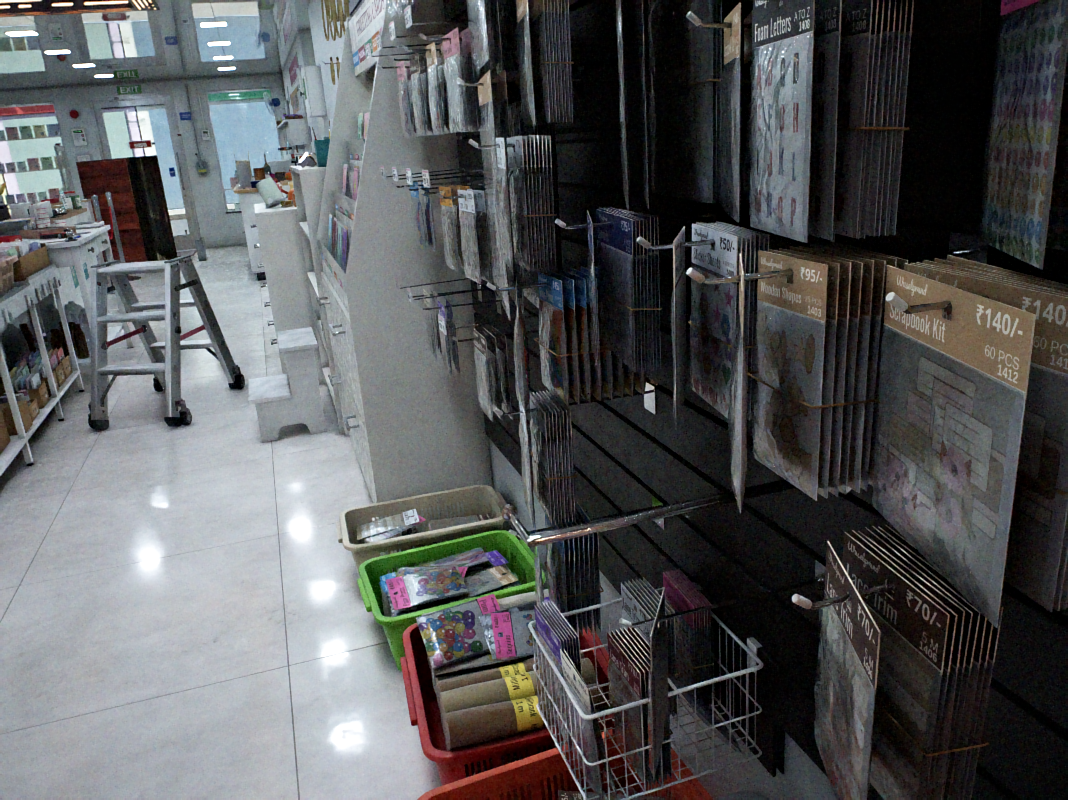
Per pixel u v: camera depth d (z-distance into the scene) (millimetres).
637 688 1113
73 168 10941
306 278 4422
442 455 2653
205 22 6560
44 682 2113
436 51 1839
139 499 3219
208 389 4660
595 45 1354
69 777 1775
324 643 2196
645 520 846
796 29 590
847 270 610
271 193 4437
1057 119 438
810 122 583
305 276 4418
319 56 5974
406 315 2494
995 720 758
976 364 482
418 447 2620
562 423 1279
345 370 3014
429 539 2364
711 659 1320
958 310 497
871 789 961
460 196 1706
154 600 2472
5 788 1755
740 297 637
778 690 1132
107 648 2243
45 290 4265
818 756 1061
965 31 662
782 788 1203
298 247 4366
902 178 759
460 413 2634
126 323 5793
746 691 1151
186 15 6159
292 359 3684
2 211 5679
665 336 1286
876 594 601
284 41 8130
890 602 584
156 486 3335
